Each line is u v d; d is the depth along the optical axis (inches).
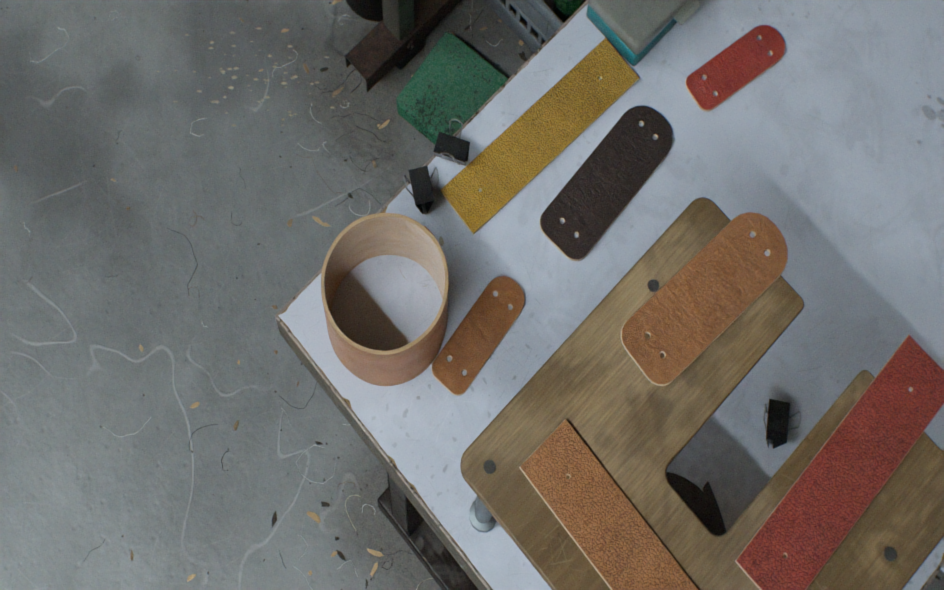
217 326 76.82
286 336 45.27
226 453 74.47
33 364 76.15
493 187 46.08
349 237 43.20
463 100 80.07
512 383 43.99
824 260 45.31
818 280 45.08
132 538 72.99
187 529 73.13
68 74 82.01
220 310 77.13
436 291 45.02
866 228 45.67
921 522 37.15
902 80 47.45
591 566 36.81
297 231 78.66
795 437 43.37
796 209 45.90
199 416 75.14
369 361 42.10
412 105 79.98
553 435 37.84
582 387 38.42
